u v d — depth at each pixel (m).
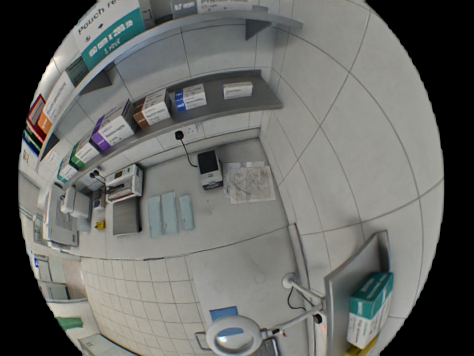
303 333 0.449
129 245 0.679
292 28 0.233
